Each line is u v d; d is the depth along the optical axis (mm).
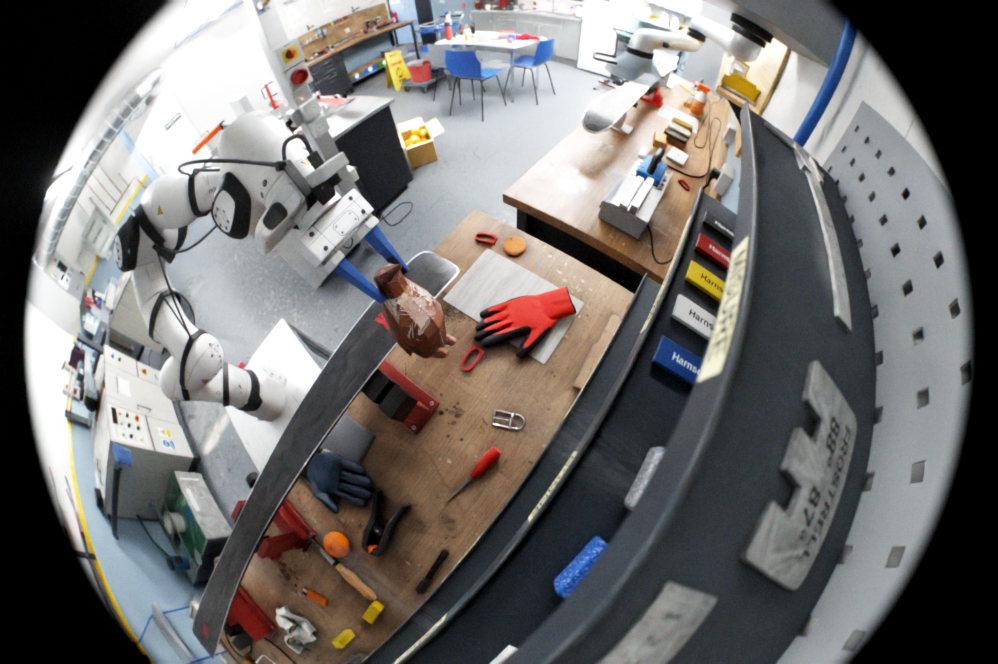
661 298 230
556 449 404
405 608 461
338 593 465
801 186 114
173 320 366
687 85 1348
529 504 378
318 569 487
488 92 2777
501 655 135
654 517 59
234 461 1397
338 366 492
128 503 577
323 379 485
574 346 667
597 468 193
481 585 159
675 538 59
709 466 65
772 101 370
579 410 422
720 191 694
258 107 1678
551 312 669
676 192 851
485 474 577
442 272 556
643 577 56
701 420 67
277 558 486
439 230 1940
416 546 521
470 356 668
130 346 1517
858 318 77
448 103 2699
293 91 703
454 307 712
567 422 417
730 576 51
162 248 280
